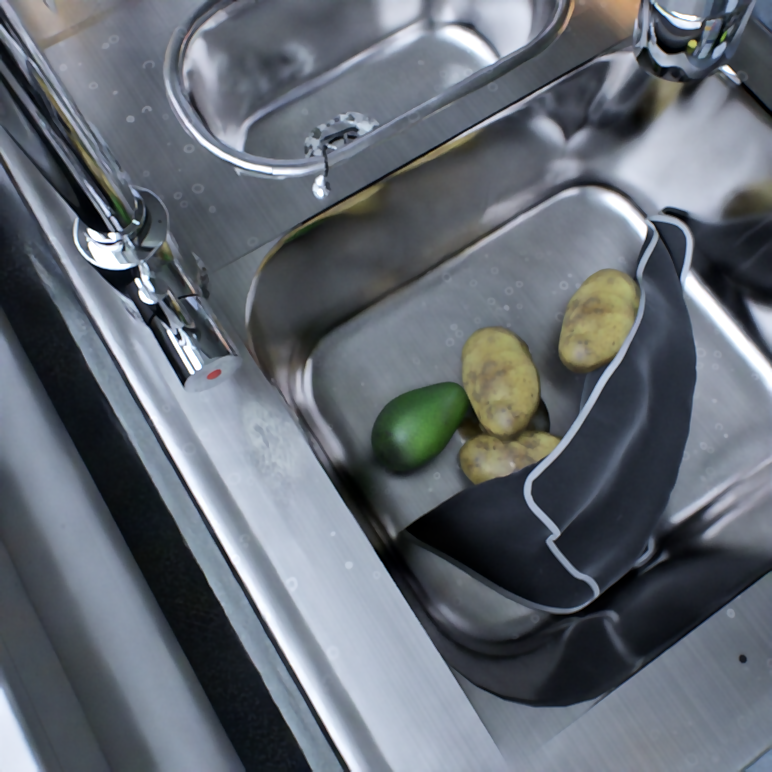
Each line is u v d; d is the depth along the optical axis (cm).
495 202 55.3
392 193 45.0
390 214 47.1
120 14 46.5
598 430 48.8
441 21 58.6
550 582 51.0
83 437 38.1
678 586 41.5
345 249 47.6
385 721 33.6
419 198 47.6
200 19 46.4
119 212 30.4
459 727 33.5
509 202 56.9
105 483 37.3
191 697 27.9
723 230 52.8
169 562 36.1
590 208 60.5
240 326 39.8
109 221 30.4
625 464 52.9
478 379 51.0
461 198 51.3
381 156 43.2
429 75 58.9
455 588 51.0
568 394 55.7
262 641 35.0
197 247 41.3
